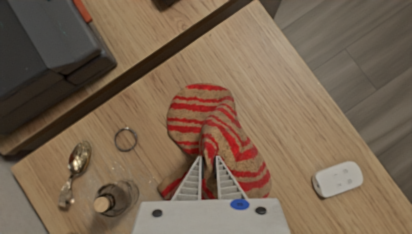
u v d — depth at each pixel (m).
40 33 0.390
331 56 1.275
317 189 0.447
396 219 0.446
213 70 0.477
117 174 0.469
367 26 1.280
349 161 0.456
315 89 0.468
